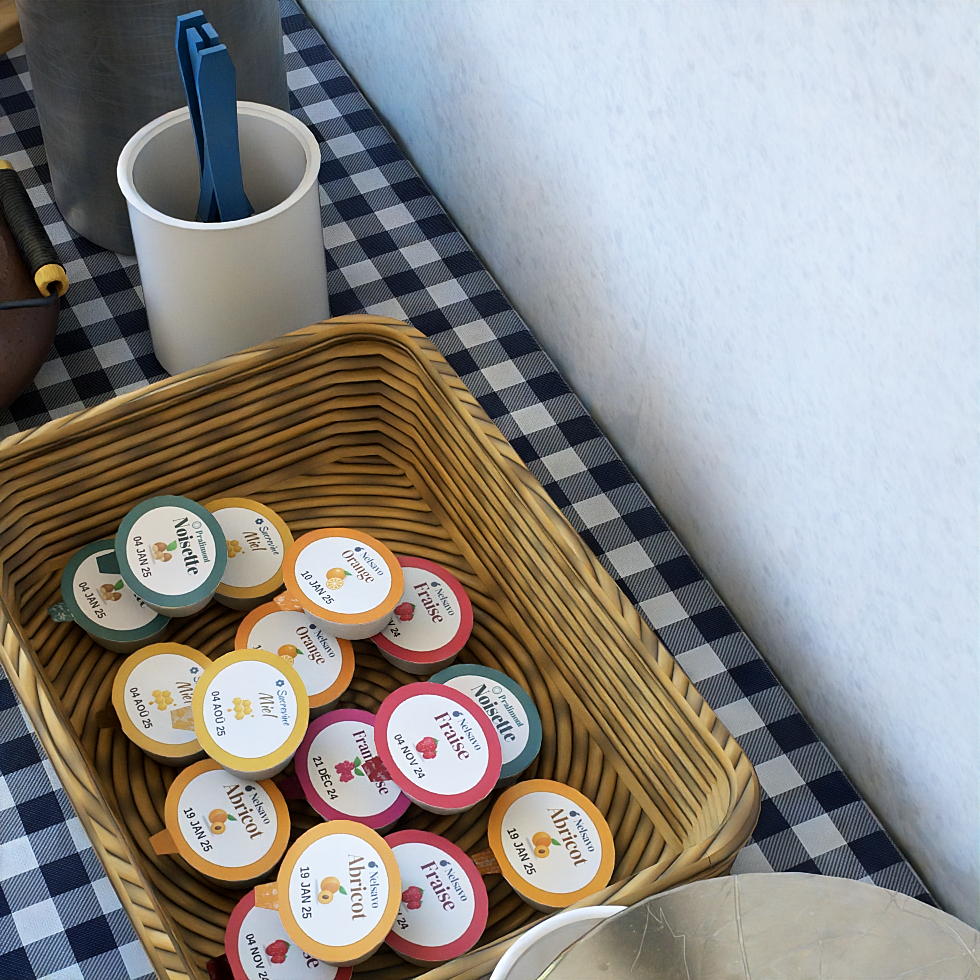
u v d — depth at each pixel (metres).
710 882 0.412
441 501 0.936
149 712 0.853
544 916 0.809
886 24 0.662
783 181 0.757
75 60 0.984
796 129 0.736
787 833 0.838
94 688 0.883
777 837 0.837
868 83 0.683
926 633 0.770
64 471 0.903
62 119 1.018
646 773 0.834
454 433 0.910
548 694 0.877
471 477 0.906
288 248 0.950
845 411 0.771
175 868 0.826
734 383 0.850
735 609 0.925
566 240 0.965
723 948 0.399
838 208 0.727
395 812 0.820
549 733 0.864
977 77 0.626
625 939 0.403
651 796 0.834
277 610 0.885
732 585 0.920
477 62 0.995
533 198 0.986
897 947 0.399
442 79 1.046
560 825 0.815
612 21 0.844
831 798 0.848
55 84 1.004
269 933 0.786
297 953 0.781
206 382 0.910
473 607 0.907
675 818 0.822
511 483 0.870
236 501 0.925
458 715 0.826
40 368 0.975
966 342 0.680
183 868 0.826
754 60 0.747
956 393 0.696
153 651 0.873
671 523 0.961
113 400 0.900
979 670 0.742
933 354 0.701
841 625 0.833
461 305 1.037
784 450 0.828
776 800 0.848
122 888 0.746
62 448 0.897
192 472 0.932
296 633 0.877
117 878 0.749
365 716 0.850
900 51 0.659
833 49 0.696
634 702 0.829
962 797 0.786
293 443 0.949
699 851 0.751
